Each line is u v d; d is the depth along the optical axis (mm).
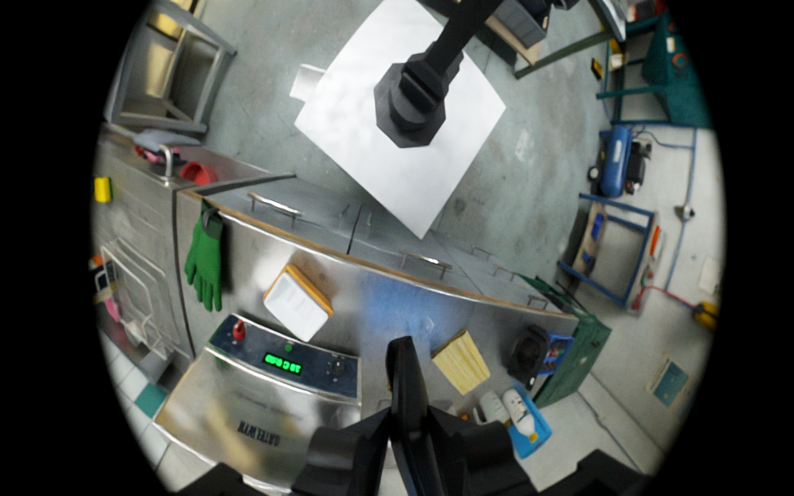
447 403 543
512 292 699
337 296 371
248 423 173
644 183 1105
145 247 234
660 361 648
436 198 548
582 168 1532
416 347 444
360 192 1196
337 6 855
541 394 738
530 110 1271
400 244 685
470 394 556
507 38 898
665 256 821
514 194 1420
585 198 1532
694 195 543
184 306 306
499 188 1380
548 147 1384
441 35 224
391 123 467
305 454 184
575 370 805
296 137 1029
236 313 334
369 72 430
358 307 386
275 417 207
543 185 1463
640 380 775
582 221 1709
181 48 534
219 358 220
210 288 275
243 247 307
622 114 1353
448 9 978
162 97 560
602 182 1420
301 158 1068
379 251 545
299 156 1062
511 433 582
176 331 302
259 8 722
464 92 486
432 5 956
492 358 524
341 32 914
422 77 312
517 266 1611
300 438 201
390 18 397
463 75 473
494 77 1159
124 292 217
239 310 334
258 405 205
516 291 734
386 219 961
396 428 92
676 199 737
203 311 312
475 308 450
